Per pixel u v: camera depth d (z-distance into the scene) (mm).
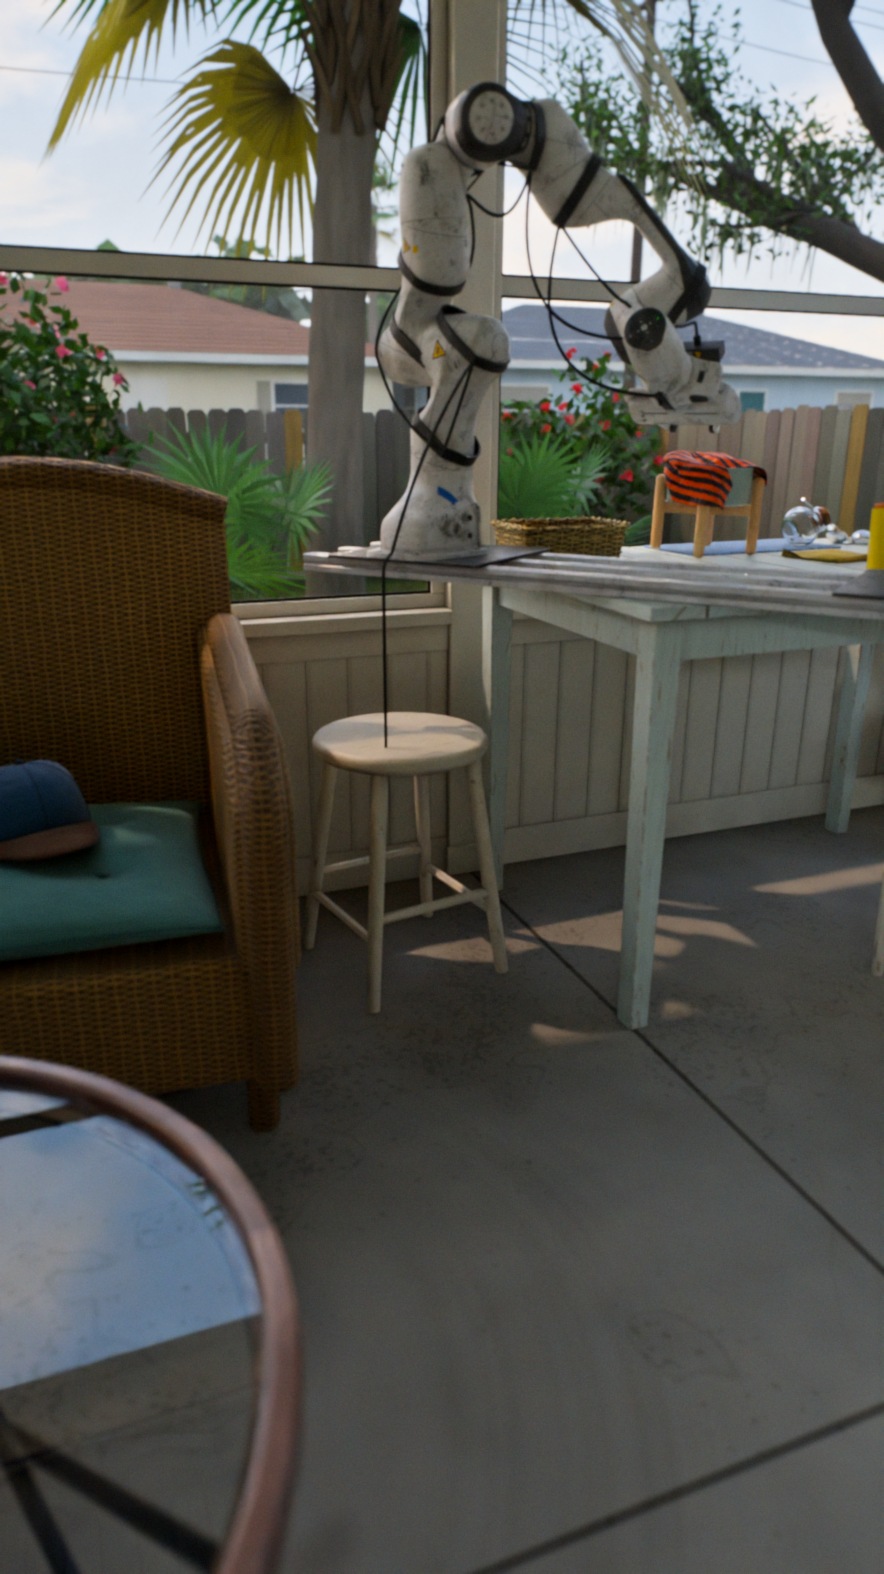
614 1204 1381
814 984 1930
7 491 1729
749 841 2599
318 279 1940
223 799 1417
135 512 1791
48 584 1775
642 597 1559
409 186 1610
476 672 2267
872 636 1725
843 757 2589
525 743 2385
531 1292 1240
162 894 1430
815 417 7179
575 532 1975
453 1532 970
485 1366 1142
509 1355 1156
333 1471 1027
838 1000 1876
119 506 1782
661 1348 1165
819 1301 1229
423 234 1627
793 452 7428
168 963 1392
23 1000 1335
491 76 1903
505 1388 1116
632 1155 1475
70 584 1784
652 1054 1713
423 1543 961
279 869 1307
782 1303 1226
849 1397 1107
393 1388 1116
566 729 2415
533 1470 1028
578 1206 1378
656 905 1715
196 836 1688
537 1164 1456
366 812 2290
